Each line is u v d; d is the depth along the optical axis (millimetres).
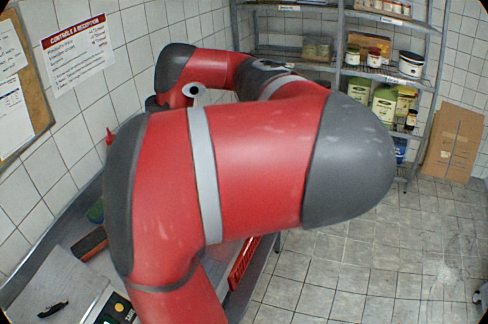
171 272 175
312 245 1746
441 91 1797
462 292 1210
